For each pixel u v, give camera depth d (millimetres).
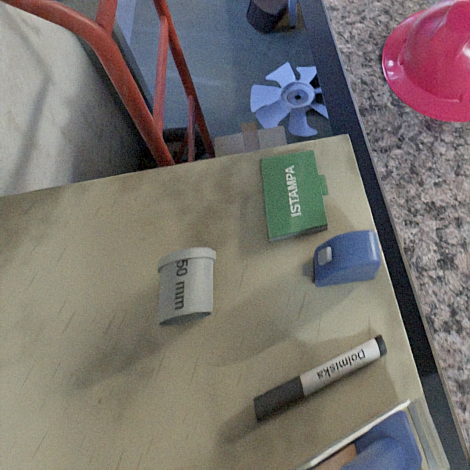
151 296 419
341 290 454
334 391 392
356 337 426
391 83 784
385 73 798
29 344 377
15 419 343
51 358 373
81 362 375
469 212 635
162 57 786
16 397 352
